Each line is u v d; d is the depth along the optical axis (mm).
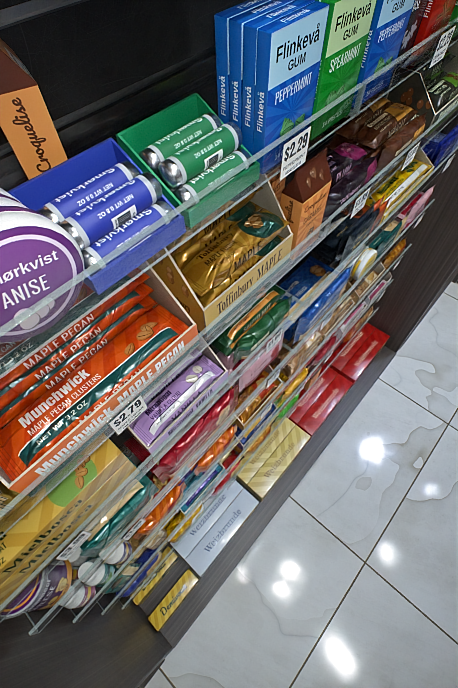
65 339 320
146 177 242
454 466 1335
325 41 272
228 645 1073
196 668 1047
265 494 1111
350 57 304
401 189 714
